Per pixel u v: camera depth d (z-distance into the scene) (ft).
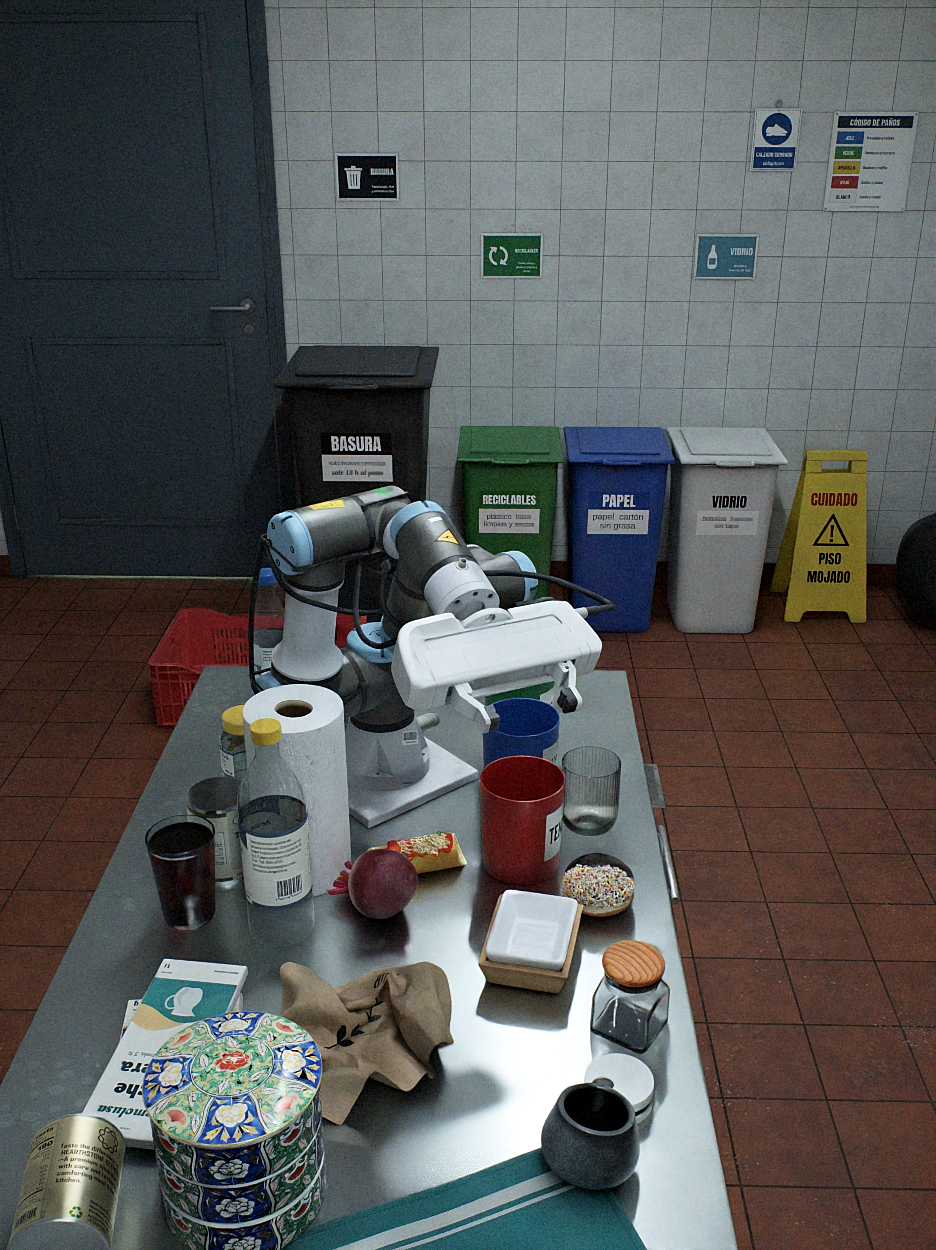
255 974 4.400
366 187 13.155
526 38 12.510
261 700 4.701
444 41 12.542
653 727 11.858
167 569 15.130
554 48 12.543
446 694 3.582
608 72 12.626
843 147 12.858
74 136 13.003
